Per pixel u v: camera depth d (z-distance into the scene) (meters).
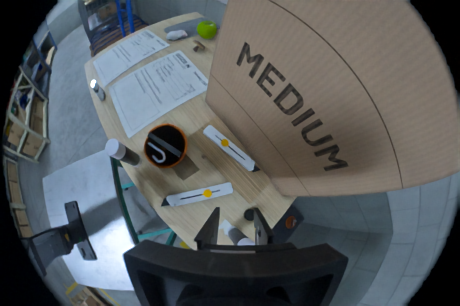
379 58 0.058
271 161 0.310
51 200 0.171
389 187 0.105
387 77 0.062
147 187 0.289
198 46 0.406
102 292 0.500
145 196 0.283
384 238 0.428
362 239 0.592
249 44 0.160
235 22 0.145
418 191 0.210
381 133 0.095
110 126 0.292
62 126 0.829
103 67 0.313
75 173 0.241
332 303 0.347
